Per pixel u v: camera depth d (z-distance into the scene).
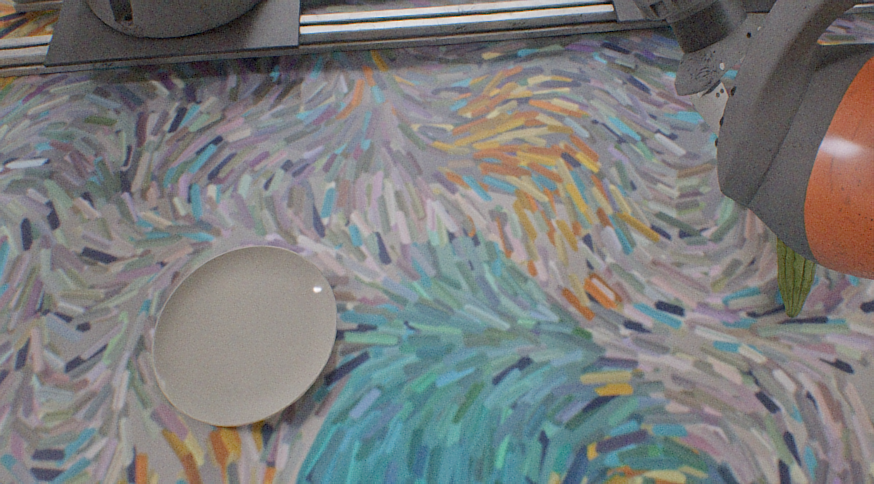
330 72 0.788
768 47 0.384
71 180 0.711
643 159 0.723
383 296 0.642
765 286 0.647
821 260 0.403
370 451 0.569
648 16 0.604
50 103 0.765
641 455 0.568
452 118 0.753
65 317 0.632
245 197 0.700
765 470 0.562
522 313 0.632
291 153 0.729
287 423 0.582
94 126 0.747
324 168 0.718
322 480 0.558
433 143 0.736
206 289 0.638
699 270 0.656
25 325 0.628
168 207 0.694
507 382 0.599
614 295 0.642
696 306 0.636
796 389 0.596
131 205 0.695
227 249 0.668
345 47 0.798
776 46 0.378
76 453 0.569
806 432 0.577
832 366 0.607
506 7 0.799
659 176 0.712
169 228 0.681
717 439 0.574
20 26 0.828
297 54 0.803
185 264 0.660
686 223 0.683
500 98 0.768
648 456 0.567
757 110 0.387
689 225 0.681
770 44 0.383
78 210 0.692
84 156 0.727
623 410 0.587
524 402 0.590
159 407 0.589
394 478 0.559
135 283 0.650
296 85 0.778
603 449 0.570
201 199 0.698
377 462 0.565
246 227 0.681
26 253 0.667
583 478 0.558
